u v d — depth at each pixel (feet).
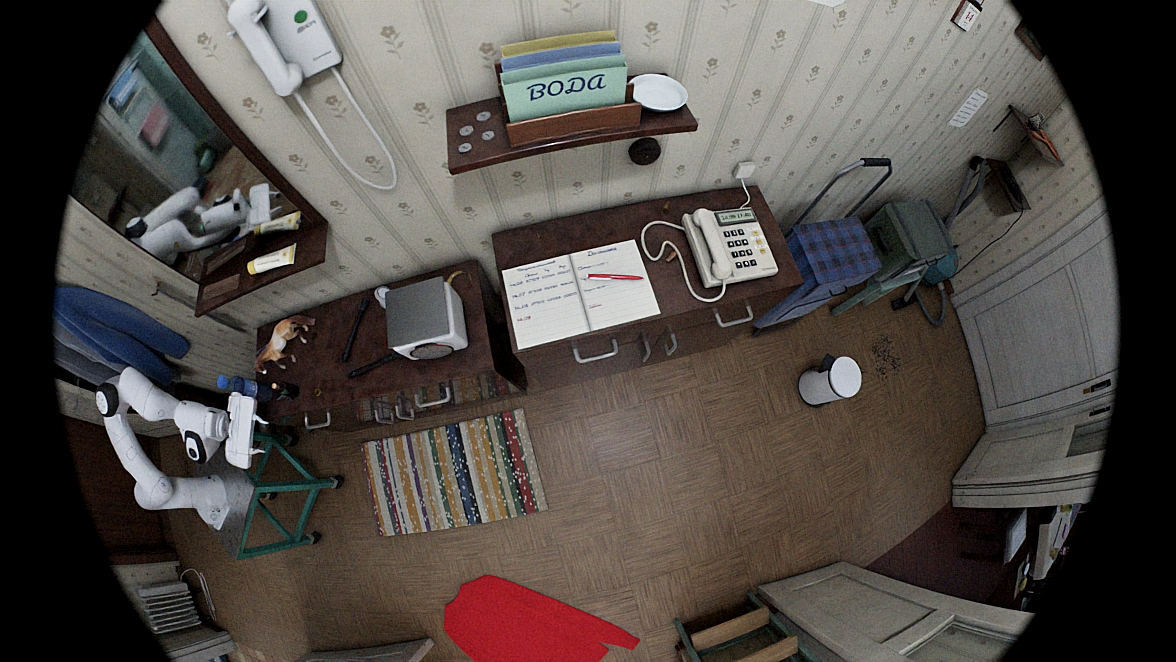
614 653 3.961
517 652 3.929
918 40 1.457
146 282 1.702
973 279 4.846
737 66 1.887
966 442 4.677
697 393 5.107
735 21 1.546
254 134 1.351
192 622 2.743
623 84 1.504
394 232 2.692
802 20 1.506
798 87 2.085
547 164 2.483
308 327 3.198
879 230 3.791
